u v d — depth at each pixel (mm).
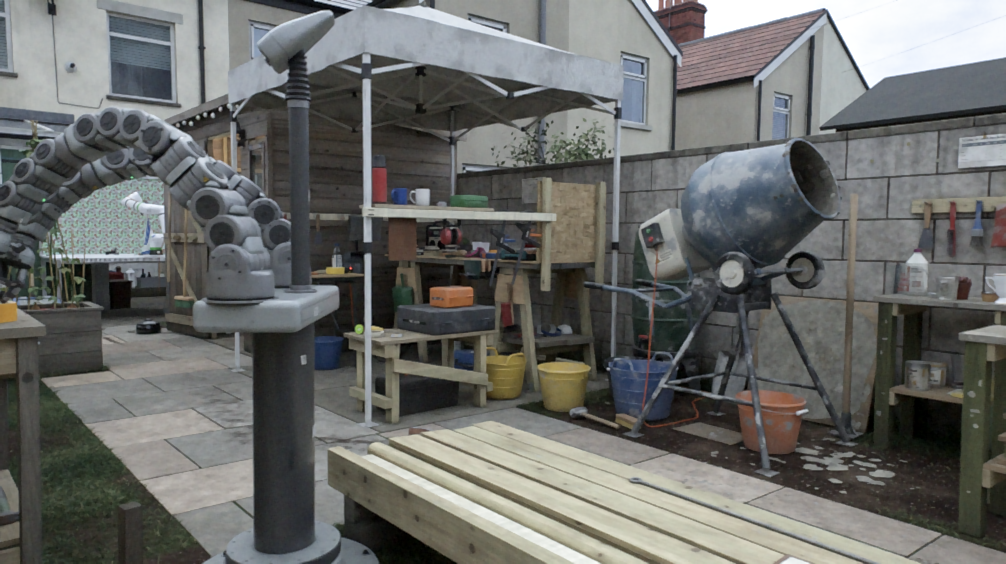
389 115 6140
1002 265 3514
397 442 2580
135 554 2083
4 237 1932
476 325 4238
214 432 3754
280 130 5751
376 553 2324
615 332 5102
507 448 2556
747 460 3345
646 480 2237
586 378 4223
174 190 1795
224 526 2557
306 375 2032
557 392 4177
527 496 2055
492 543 1769
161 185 9819
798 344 3632
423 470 2297
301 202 2020
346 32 3877
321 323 6057
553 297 5918
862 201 3994
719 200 3382
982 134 3558
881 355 3556
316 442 3576
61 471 3103
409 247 4000
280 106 5544
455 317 4138
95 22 11215
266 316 1778
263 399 1998
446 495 2043
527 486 2148
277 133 5736
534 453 2501
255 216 2160
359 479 2290
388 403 3888
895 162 3860
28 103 10732
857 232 4021
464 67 4142
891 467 3284
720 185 3398
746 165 3366
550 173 5897
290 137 2014
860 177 3999
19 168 1931
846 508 2775
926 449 3520
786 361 4228
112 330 7620
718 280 3345
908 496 2920
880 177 3922
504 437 2694
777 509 2752
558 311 5357
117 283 9730
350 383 4974
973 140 3574
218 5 12335
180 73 12006
